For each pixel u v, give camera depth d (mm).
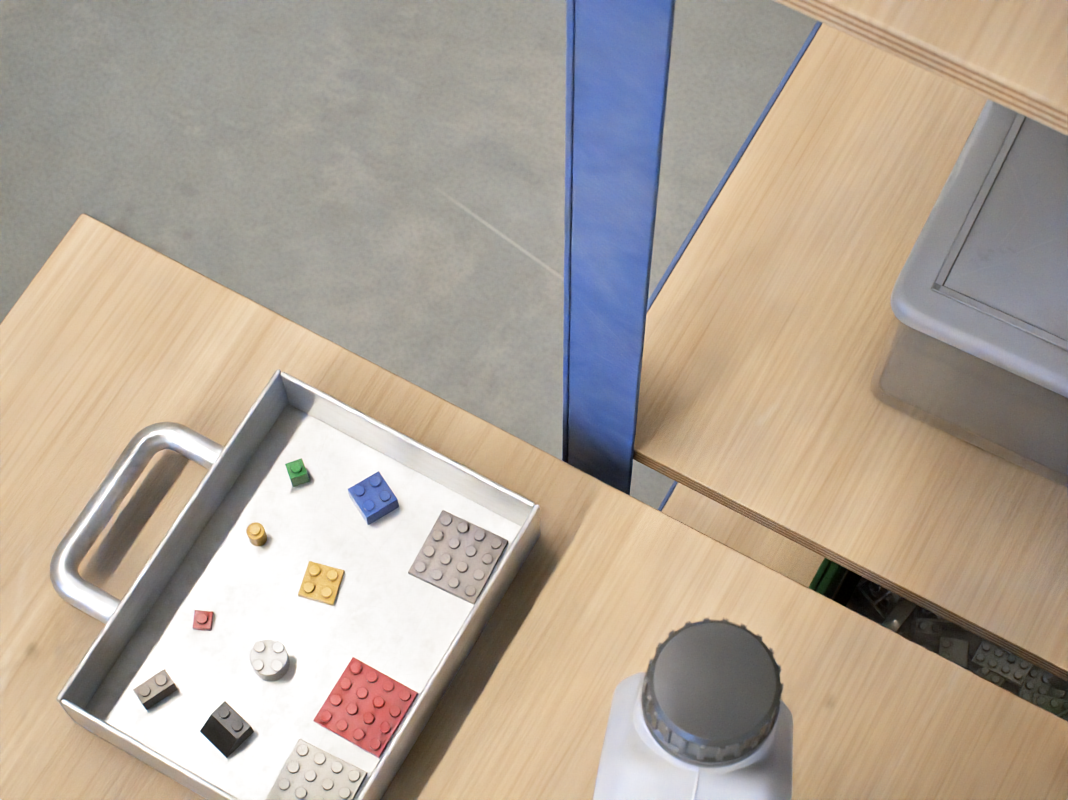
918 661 888
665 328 952
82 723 871
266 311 958
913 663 888
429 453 892
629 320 805
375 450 927
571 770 872
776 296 958
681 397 938
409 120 2016
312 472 924
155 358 949
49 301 961
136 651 892
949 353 945
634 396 866
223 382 944
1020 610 897
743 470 924
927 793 866
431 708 874
